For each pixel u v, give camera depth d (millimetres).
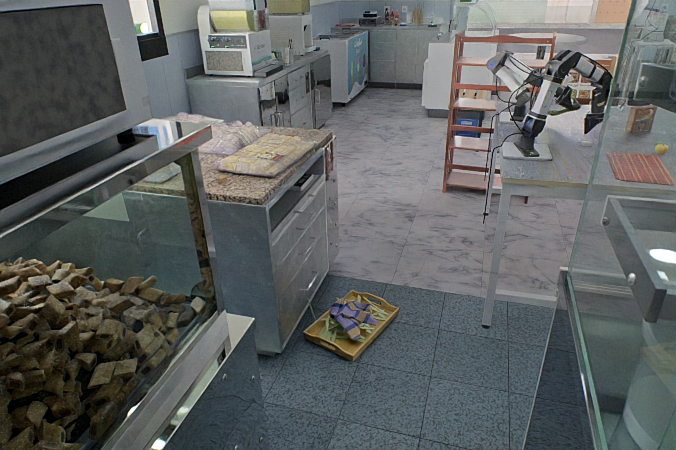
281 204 2153
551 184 1988
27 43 601
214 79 3931
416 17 7211
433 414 1951
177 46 3833
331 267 2944
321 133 2506
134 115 813
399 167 4415
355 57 6479
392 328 2428
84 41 684
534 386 2069
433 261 2976
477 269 2885
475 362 2203
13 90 590
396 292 2699
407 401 2014
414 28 6846
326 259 2665
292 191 2278
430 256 3029
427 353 2263
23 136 610
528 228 3322
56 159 673
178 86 3904
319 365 2211
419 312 2536
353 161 4585
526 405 1980
